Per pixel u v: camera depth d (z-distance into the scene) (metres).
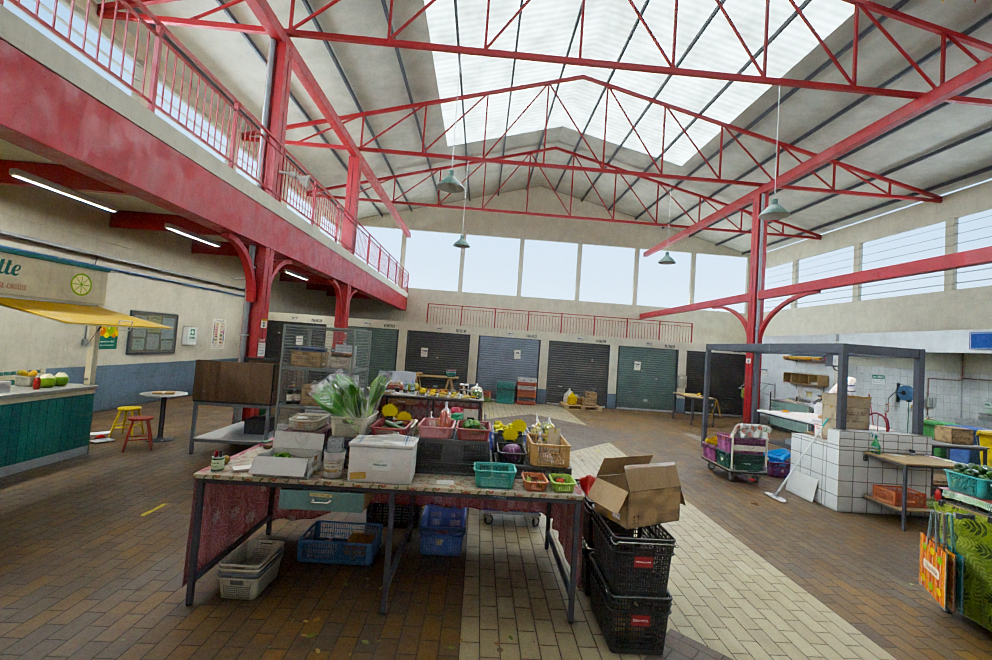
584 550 3.273
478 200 22.200
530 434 3.576
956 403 11.200
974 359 10.987
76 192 6.087
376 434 3.169
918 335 9.117
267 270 7.668
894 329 14.517
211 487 3.008
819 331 17.728
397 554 3.293
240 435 6.346
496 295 22.037
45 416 5.139
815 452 5.960
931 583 3.189
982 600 3.077
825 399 6.095
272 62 7.641
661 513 2.892
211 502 3.025
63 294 5.237
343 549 3.420
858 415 5.844
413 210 22.028
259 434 6.475
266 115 7.586
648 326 22.325
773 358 13.555
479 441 3.205
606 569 2.795
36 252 6.932
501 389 13.768
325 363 6.272
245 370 6.091
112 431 6.577
